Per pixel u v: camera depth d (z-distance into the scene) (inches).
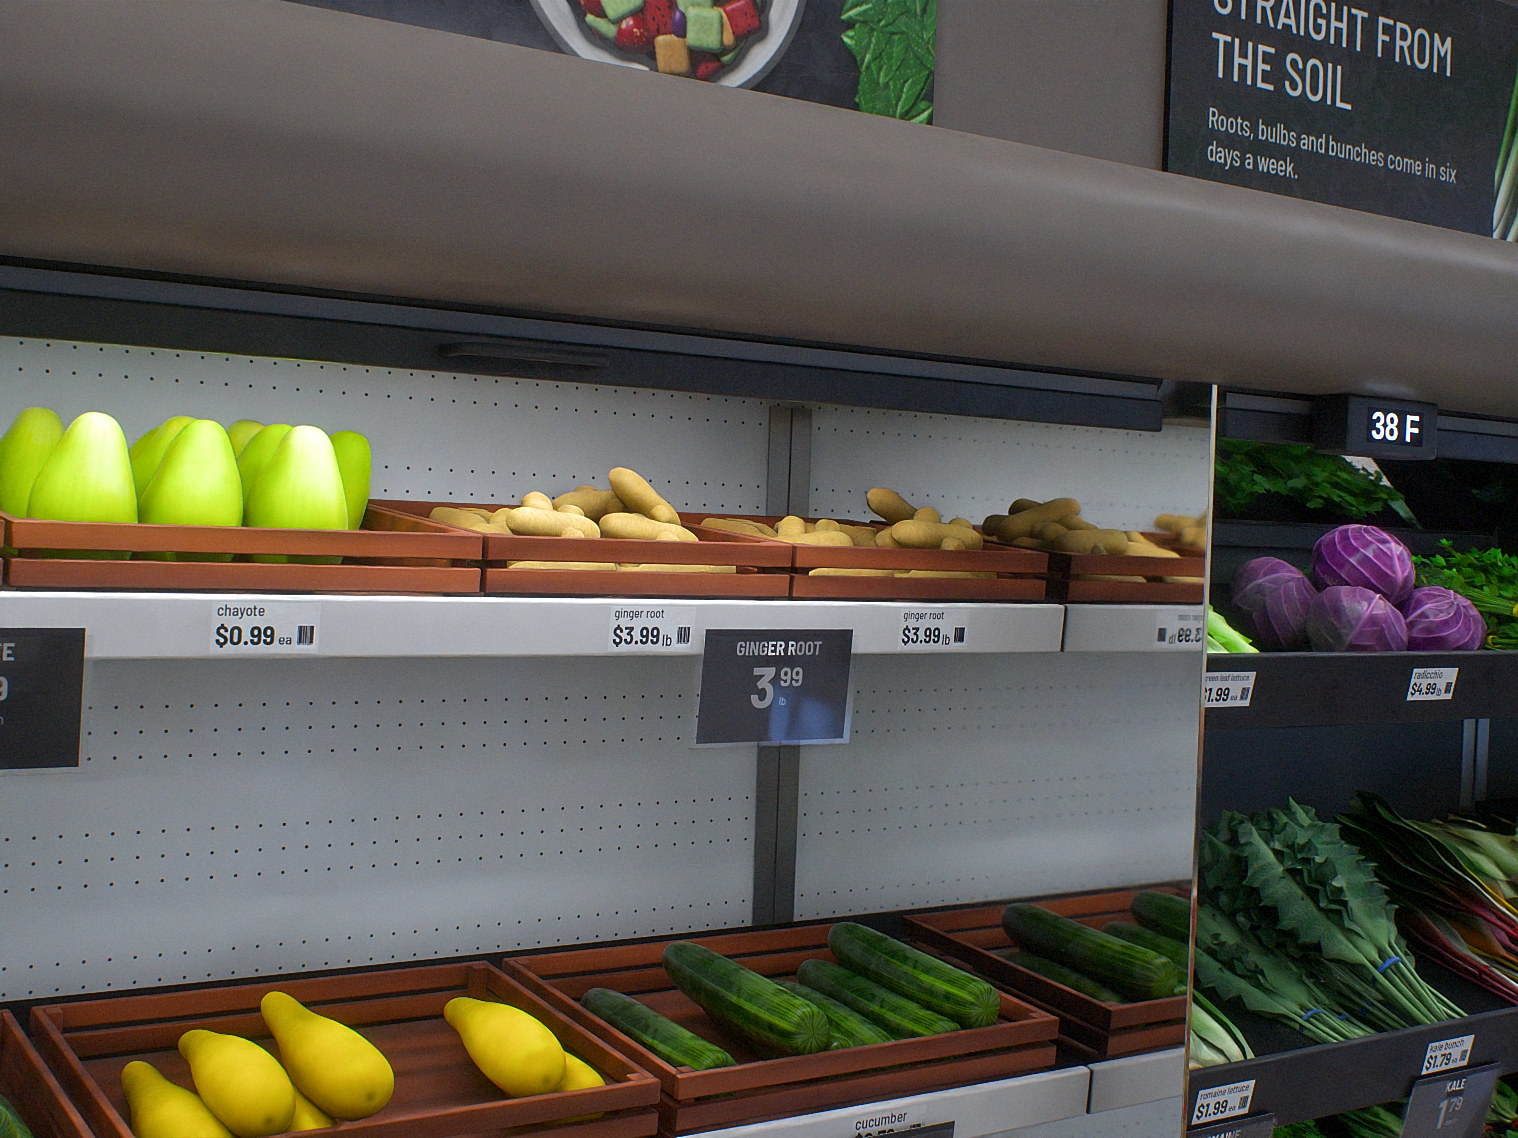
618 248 43.11
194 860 64.91
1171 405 60.35
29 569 45.61
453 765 70.30
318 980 59.79
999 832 66.87
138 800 63.76
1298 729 96.97
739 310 46.52
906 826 71.31
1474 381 62.08
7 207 36.26
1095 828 62.83
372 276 41.66
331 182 38.83
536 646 53.01
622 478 59.41
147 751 63.88
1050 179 50.22
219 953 65.50
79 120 35.78
